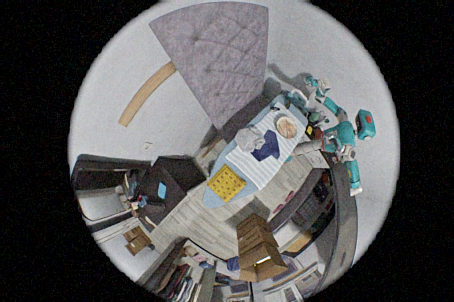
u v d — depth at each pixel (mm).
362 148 473
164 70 254
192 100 625
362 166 529
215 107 639
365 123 128
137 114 319
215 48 275
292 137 602
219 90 546
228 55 354
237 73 519
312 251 764
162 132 602
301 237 1040
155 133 543
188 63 267
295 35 323
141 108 321
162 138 645
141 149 487
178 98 506
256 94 918
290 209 1192
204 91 463
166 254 770
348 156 205
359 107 315
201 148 1512
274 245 681
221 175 616
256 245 692
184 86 466
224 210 1399
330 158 974
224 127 957
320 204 1222
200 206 1408
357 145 557
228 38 250
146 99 314
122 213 464
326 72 449
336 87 471
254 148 638
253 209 1397
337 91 494
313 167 1469
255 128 615
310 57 457
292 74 852
